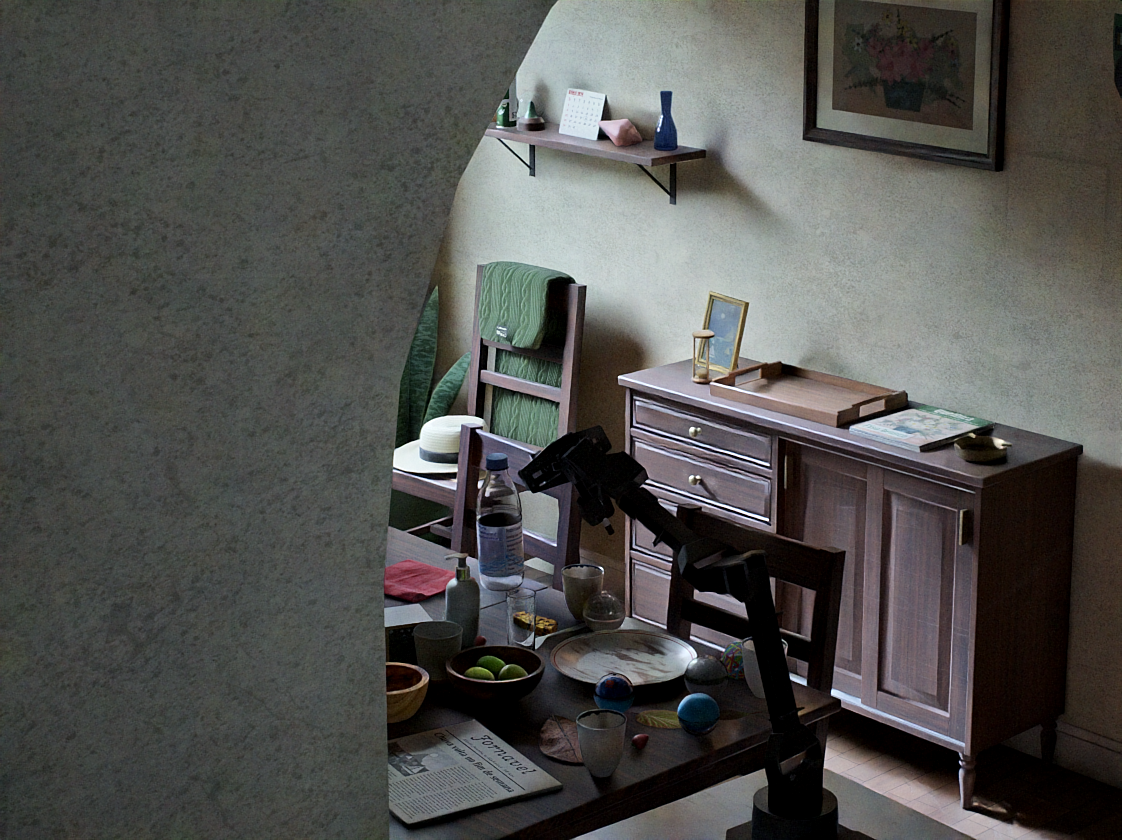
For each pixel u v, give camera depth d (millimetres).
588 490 3660
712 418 5707
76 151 1088
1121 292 5217
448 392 6806
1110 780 5450
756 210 5994
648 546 5948
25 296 1083
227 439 1177
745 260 6053
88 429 1120
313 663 1242
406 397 6772
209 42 1128
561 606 4452
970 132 5436
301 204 1182
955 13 5411
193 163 1134
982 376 5546
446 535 6551
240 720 1215
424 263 1245
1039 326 5399
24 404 1093
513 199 6686
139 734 1172
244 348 1174
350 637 1256
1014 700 5354
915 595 5320
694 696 3861
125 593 1151
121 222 1112
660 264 6288
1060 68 5236
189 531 1171
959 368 5593
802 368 5857
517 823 3563
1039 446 5321
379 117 1207
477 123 1253
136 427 1138
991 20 5338
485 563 4511
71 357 1106
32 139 1071
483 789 3659
